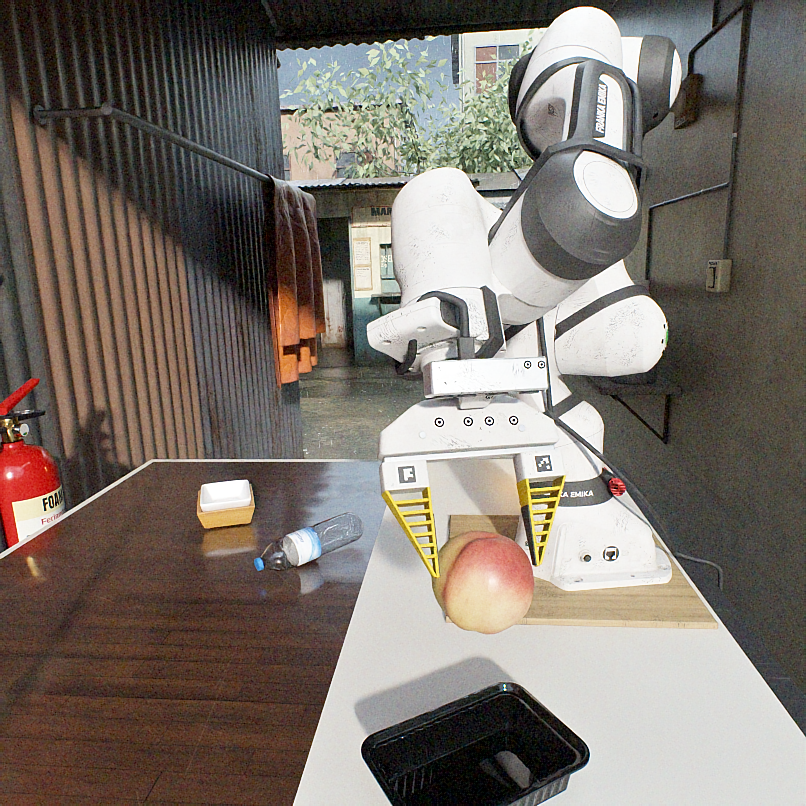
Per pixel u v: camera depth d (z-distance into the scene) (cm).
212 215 250.3
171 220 215.9
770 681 65.9
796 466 111.3
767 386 121.6
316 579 89.6
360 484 128.5
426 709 62.8
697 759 55.5
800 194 109.3
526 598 46.7
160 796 53.2
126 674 69.6
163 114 210.7
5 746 59.4
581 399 84.9
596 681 66.2
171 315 214.1
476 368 44.8
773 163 118.6
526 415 51.2
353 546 99.9
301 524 109.2
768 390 121.3
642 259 204.6
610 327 76.6
